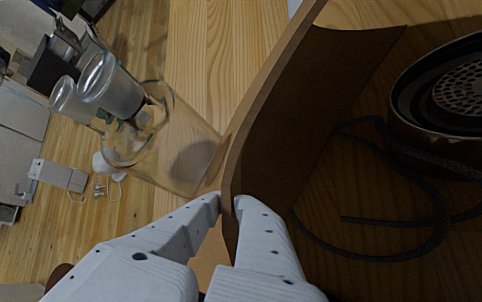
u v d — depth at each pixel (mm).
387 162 163
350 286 162
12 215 3398
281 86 224
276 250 58
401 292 144
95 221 1818
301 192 201
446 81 114
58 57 2239
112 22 2925
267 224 69
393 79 177
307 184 199
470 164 119
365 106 185
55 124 3526
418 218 148
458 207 138
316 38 216
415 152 126
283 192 204
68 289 62
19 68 4490
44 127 3825
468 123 110
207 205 92
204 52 350
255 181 225
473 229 132
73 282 64
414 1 181
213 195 97
